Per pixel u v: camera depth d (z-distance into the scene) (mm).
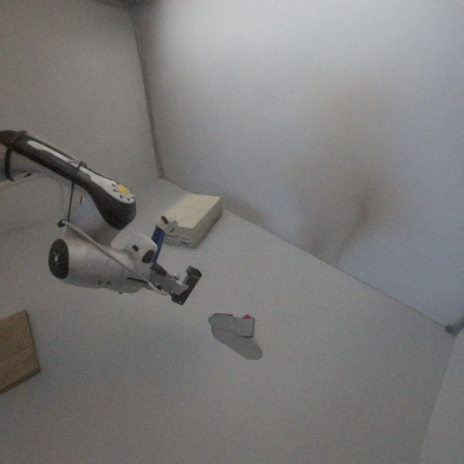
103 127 1321
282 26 694
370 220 806
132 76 1304
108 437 496
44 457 469
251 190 1152
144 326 756
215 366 661
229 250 1078
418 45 501
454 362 593
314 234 1006
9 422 517
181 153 1432
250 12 741
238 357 686
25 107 1043
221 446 496
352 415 548
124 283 477
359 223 841
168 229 539
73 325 736
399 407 555
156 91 1342
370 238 834
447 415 458
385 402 569
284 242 1129
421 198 655
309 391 605
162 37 1099
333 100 708
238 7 762
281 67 769
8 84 987
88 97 1197
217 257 1040
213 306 835
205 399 584
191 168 1424
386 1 507
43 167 374
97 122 1285
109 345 690
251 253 1064
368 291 892
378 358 674
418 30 491
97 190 420
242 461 472
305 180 923
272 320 793
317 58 675
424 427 515
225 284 918
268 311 822
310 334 750
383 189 729
